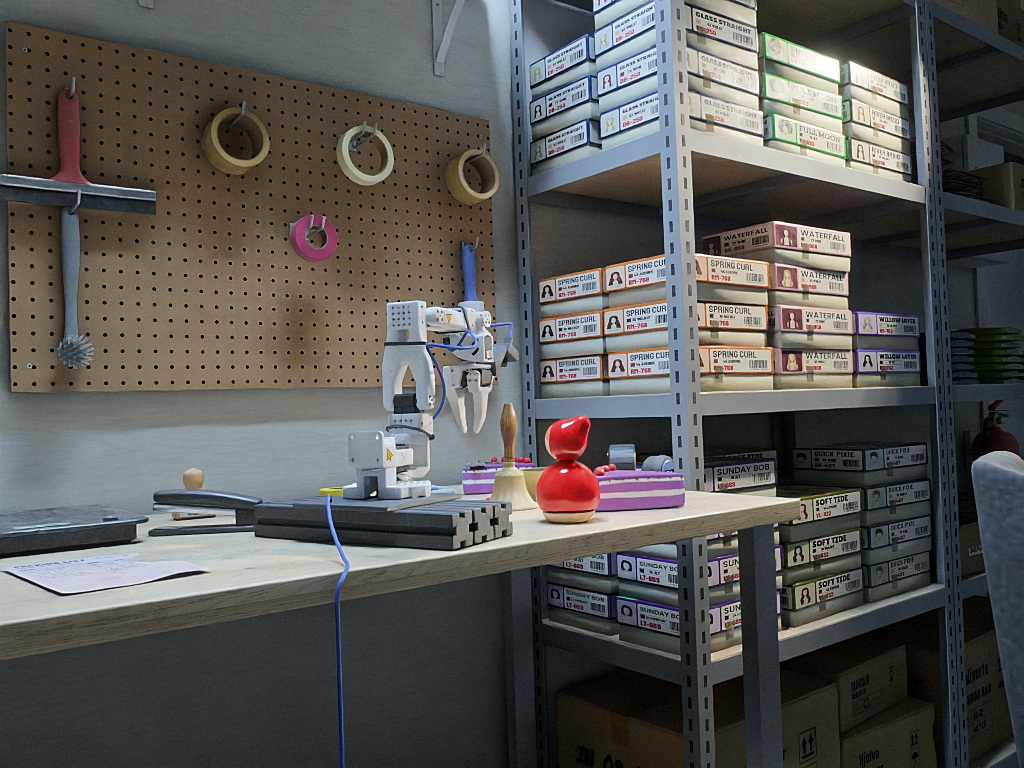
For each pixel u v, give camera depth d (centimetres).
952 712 205.7
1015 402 381.5
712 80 167.5
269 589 81.7
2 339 131.6
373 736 166.2
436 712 174.9
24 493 132.5
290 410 159.0
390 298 170.0
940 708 214.6
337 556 94.8
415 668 172.4
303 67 163.4
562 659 195.3
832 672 191.8
